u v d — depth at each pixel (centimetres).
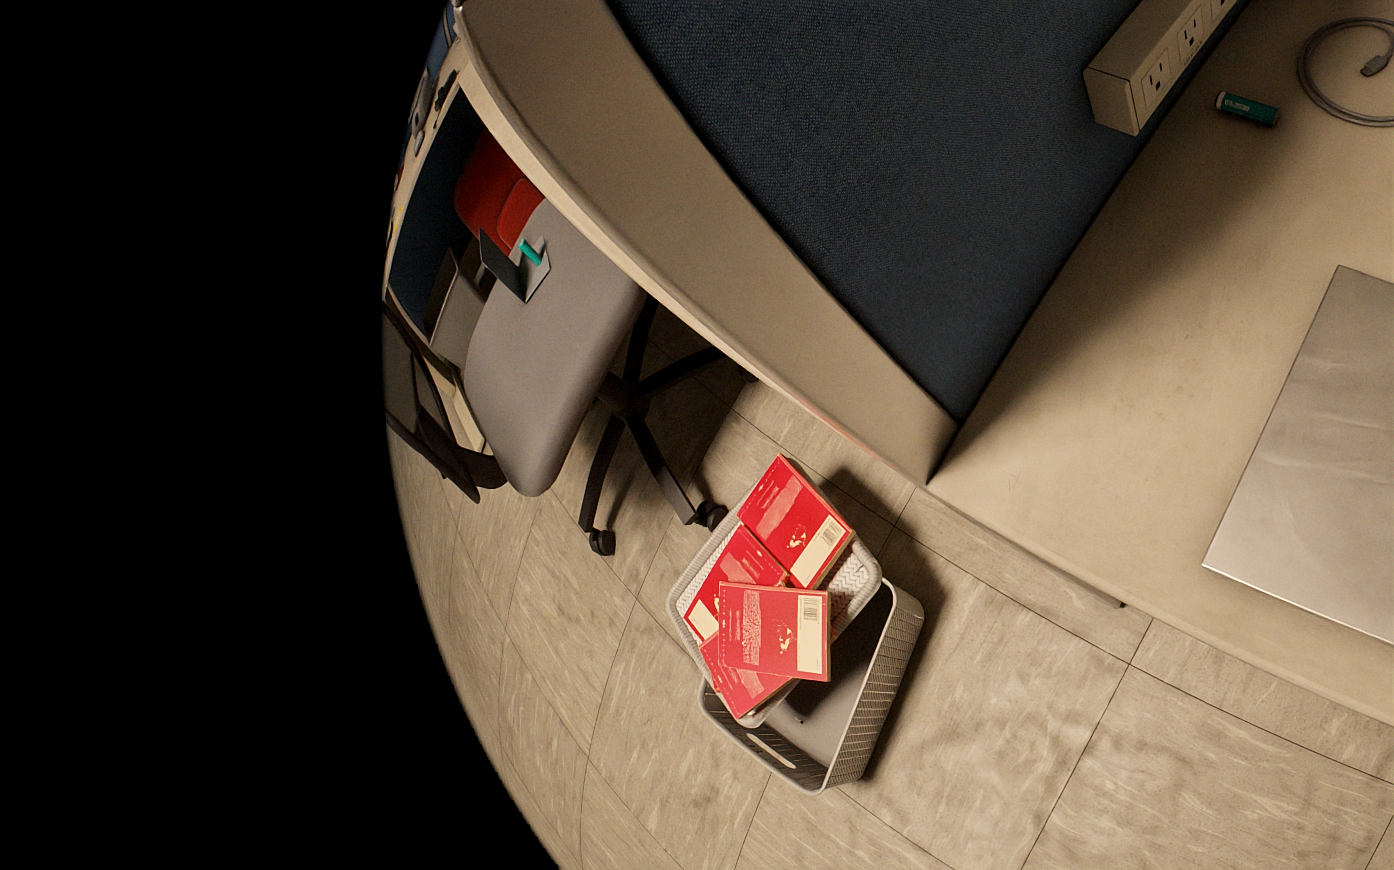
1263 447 48.8
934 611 115.7
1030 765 105.9
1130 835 101.6
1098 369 53.0
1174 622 46.1
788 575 99.2
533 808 80.6
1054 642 114.2
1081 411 51.8
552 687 100.9
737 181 26.9
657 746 100.4
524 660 101.9
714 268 26.6
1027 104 44.2
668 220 23.3
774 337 31.5
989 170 43.5
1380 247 56.9
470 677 92.7
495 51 12.3
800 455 126.2
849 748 96.8
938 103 36.7
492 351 84.6
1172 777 105.7
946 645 113.4
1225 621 46.1
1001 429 51.2
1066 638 114.5
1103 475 49.9
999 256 48.4
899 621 105.7
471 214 116.2
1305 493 47.6
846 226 33.9
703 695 94.7
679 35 20.6
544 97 15.6
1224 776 105.8
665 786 97.0
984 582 117.9
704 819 95.5
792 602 95.0
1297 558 46.0
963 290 46.0
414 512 109.4
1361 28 66.3
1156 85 51.9
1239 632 45.8
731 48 23.2
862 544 105.3
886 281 38.5
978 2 35.9
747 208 27.2
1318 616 44.7
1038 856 99.5
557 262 91.5
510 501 118.1
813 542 102.0
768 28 24.5
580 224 59.8
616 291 88.7
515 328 86.7
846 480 124.5
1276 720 109.5
